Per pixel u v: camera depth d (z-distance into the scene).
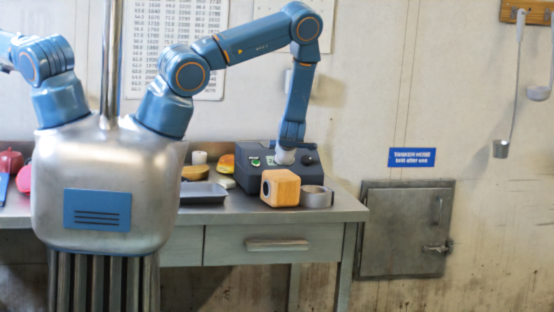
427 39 3.672
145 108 2.428
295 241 3.050
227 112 3.519
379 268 3.838
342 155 3.694
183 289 3.648
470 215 3.926
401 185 3.786
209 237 2.984
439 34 3.681
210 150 3.500
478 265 4.000
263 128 3.575
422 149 3.783
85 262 2.403
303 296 3.802
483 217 3.947
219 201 3.034
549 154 3.961
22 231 3.414
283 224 3.044
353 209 3.083
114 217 2.329
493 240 3.990
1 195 2.875
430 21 3.656
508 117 3.860
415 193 3.797
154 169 2.319
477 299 4.042
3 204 2.851
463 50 3.727
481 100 3.805
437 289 3.972
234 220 2.966
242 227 3.007
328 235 3.099
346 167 3.712
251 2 3.439
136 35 3.347
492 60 3.774
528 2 3.734
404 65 3.672
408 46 3.656
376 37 3.610
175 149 2.419
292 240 3.057
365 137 3.702
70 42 3.294
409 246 3.851
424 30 3.658
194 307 3.680
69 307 2.439
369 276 3.850
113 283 2.417
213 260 3.007
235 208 2.998
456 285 3.994
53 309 2.451
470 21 3.704
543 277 4.112
